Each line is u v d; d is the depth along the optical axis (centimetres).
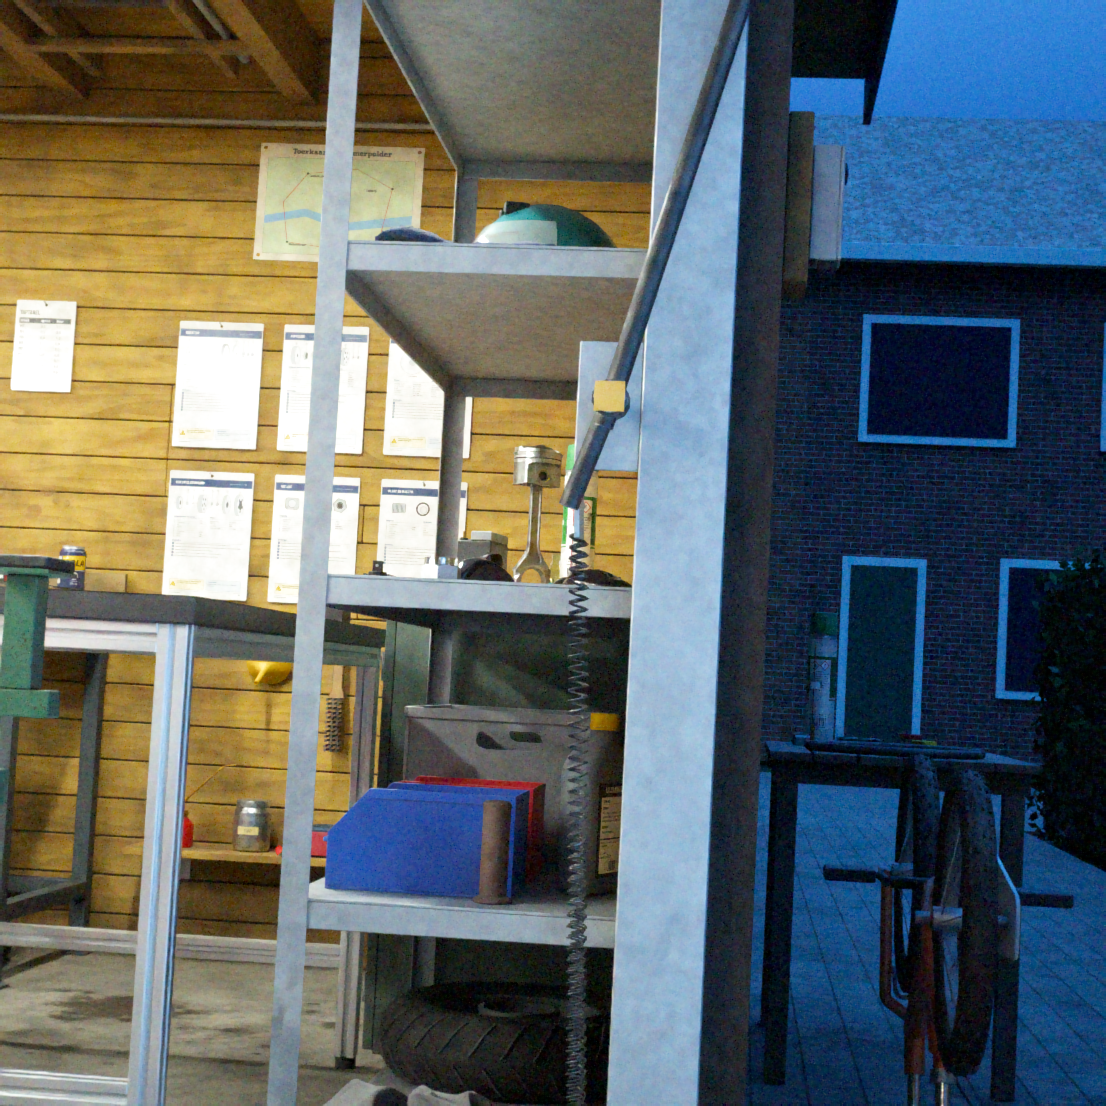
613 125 304.1
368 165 480.6
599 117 300.2
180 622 231.4
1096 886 788.8
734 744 209.0
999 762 354.9
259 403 479.2
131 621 232.9
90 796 468.7
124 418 482.3
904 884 277.9
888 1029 420.7
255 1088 328.8
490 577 246.7
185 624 232.2
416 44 270.0
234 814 461.4
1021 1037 419.3
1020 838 353.5
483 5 252.9
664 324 205.0
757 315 212.2
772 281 212.3
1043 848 986.5
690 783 201.3
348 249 227.7
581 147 317.5
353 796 352.1
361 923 221.8
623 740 293.7
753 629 209.7
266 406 479.0
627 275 224.3
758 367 211.7
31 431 484.4
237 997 418.1
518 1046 271.0
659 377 204.6
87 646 233.2
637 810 201.6
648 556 203.4
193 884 472.0
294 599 473.8
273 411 478.7
